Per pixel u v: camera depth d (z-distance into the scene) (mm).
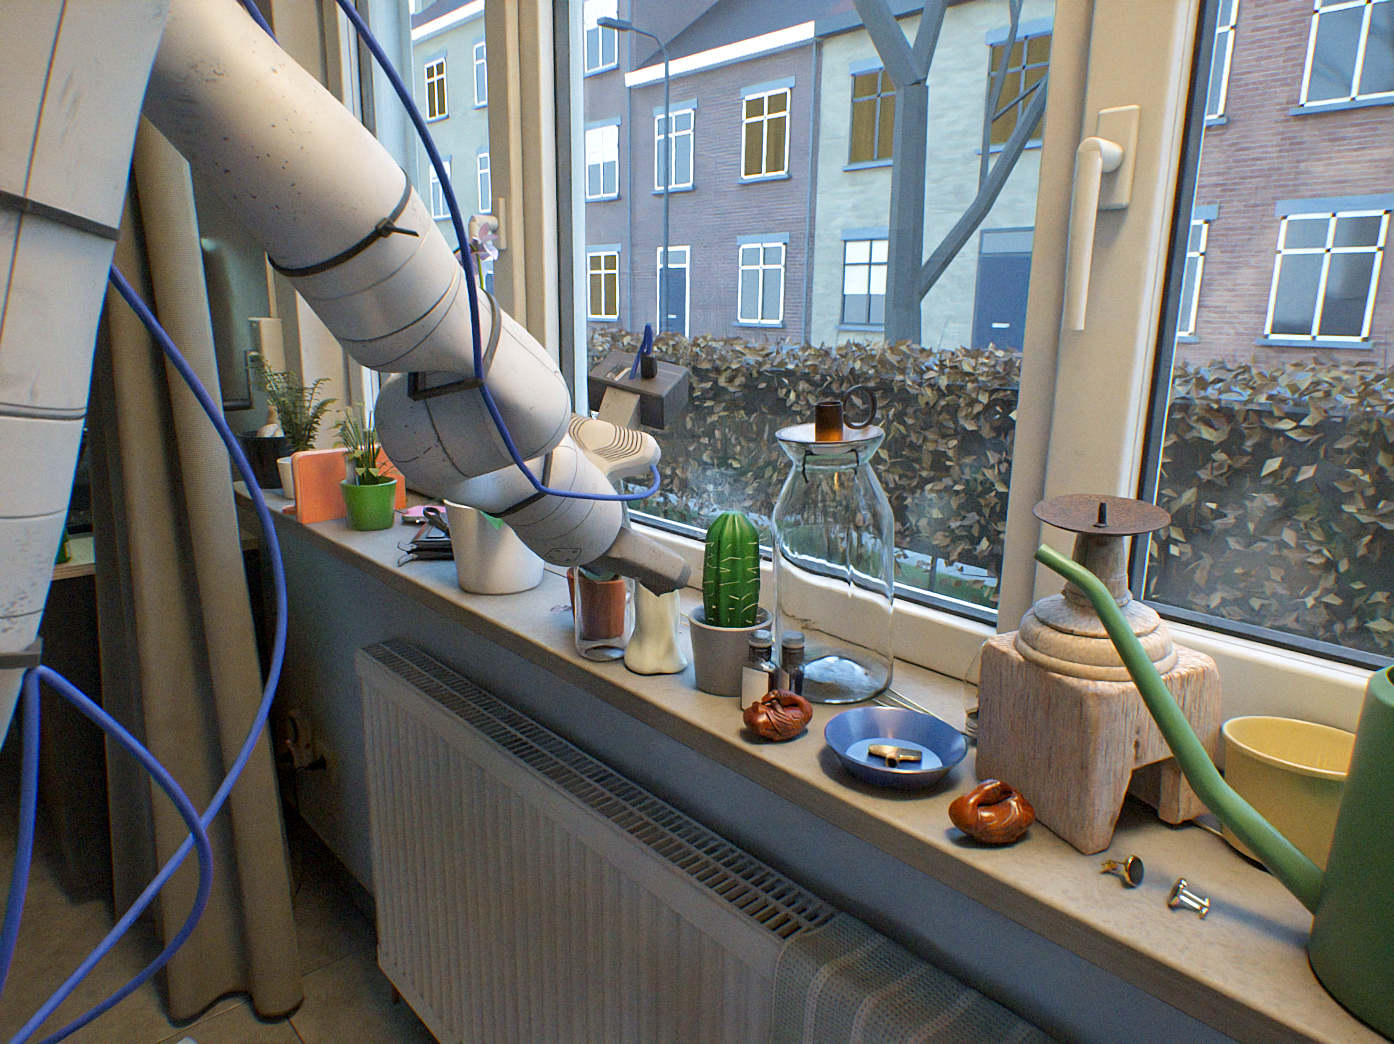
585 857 1056
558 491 557
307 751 2047
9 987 1765
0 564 267
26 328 258
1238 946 520
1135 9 665
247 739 375
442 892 1393
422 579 1187
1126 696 586
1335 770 627
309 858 2185
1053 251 757
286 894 1644
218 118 349
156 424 1483
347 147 374
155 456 1486
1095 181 657
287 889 1645
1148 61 663
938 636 896
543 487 547
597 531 629
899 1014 738
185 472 1449
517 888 1196
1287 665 654
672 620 885
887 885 866
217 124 350
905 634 926
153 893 338
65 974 1801
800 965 800
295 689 2147
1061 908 554
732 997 888
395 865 1522
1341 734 625
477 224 1299
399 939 1555
